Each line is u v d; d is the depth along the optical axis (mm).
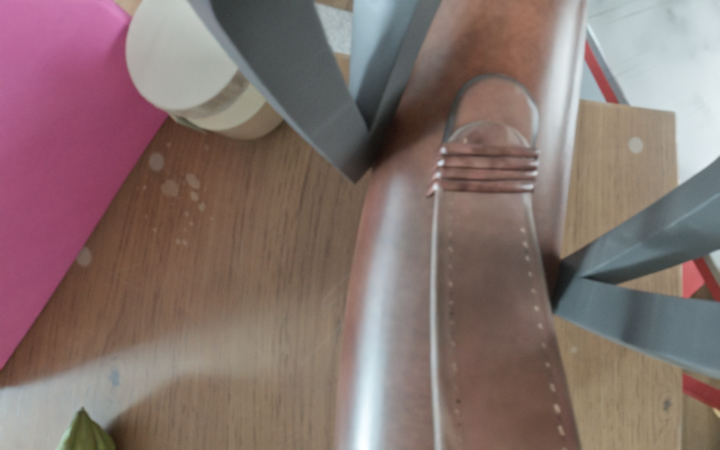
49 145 66
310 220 177
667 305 51
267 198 169
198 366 96
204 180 151
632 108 317
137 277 99
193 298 115
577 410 186
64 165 75
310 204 182
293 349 133
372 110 67
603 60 371
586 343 214
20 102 52
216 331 113
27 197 55
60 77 70
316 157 196
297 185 182
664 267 70
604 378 205
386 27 61
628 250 70
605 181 278
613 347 219
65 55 71
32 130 58
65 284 70
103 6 87
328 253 174
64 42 70
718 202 64
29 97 56
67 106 75
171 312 103
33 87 57
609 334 53
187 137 154
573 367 202
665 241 68
